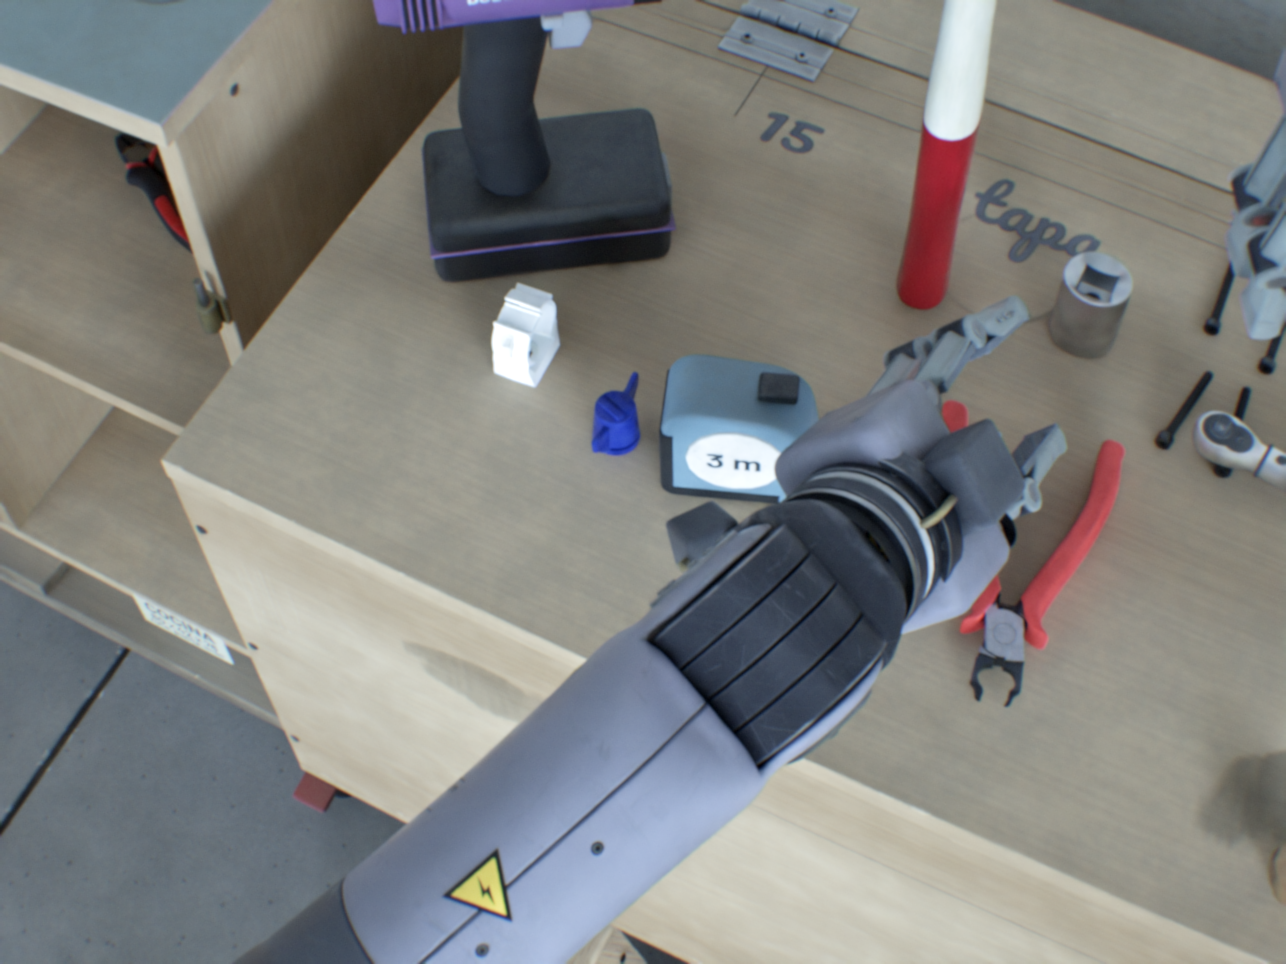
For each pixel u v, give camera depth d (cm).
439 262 83.8
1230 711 72.3
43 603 168.8
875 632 56.1
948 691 73.1
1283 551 76.6
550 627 75.0
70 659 165.4
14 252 123.8
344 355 83.2
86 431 156.6
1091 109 92.0
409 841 52.1
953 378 67.5
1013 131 91.0
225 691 150.1
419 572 76.6
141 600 149.2
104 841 155.0
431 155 84.4
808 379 82.1
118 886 152.6
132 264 122.9
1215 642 74.1
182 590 148.5
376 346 83.5
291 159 96.3
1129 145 90.6
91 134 130.3
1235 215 61.1
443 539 77.5
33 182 127.6
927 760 71.4
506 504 78.5
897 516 60.0
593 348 83.3
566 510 78.3
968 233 87.1
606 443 78.8
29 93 84.8
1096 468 77.5
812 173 89.4
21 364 143.0
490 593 76.0
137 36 84.6
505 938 50.5
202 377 117.2
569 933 51.8
